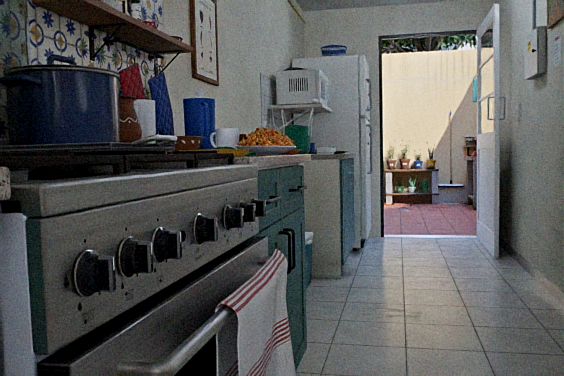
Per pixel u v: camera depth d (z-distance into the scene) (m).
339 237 3.722
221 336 0.792
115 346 0.559
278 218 1.642
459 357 2.273
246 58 3.404
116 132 1.177
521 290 3.316
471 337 2.511
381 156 5.446
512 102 4.296
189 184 0.810
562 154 2.997
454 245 4.941
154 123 1.609
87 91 1.093
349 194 4.220
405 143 9.016
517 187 4.152
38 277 0.483
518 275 3.710
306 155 1.978
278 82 4.020
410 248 4.846
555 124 3.124
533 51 3.320
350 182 4.317
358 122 4.648
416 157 8.851
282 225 1.698
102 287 0.534
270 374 0.971
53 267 0.492
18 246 0.486
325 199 3.723
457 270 3.916
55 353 0.515
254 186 1.185
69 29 1.553
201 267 0.897
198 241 0.835
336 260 3.740
